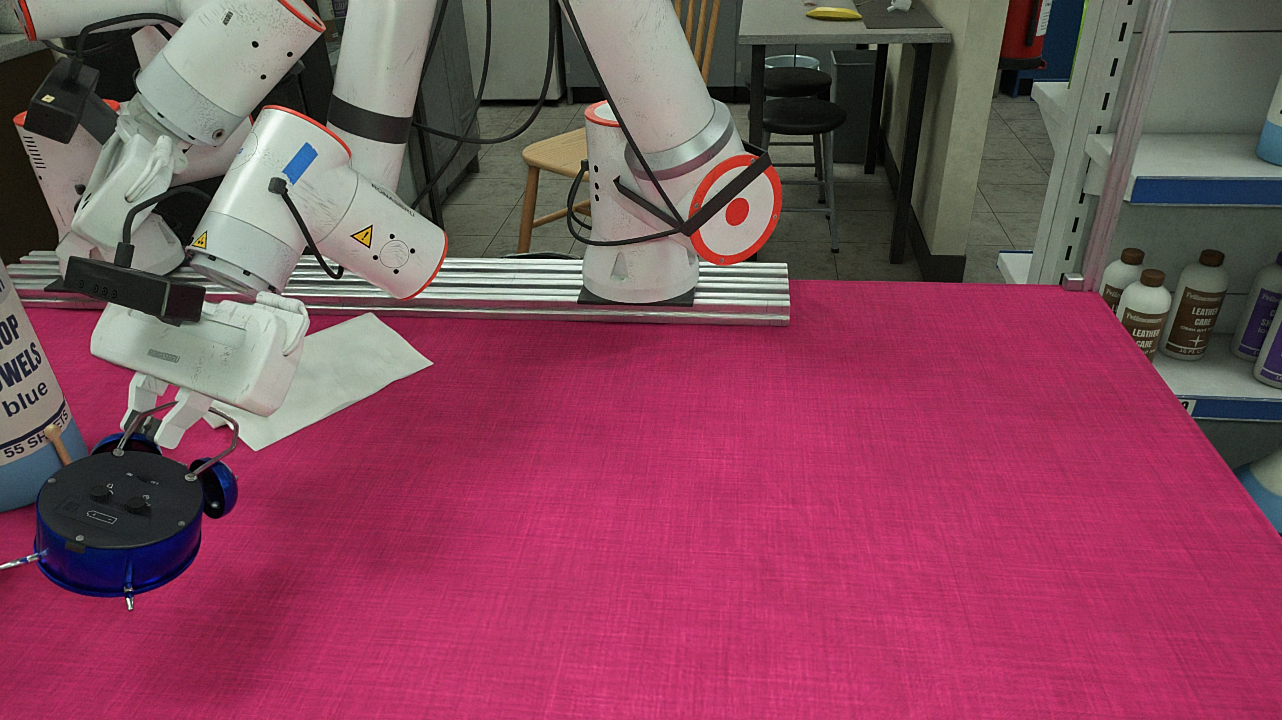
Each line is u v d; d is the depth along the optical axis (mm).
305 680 631
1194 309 1363
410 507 791
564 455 849
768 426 879
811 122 2756
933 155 2708
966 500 774
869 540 734
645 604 682
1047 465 812
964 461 821
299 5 717
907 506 769
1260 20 1233
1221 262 1337
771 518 762
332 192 721
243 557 742
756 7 2895
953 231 2642
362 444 876
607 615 674
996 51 2363
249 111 735
